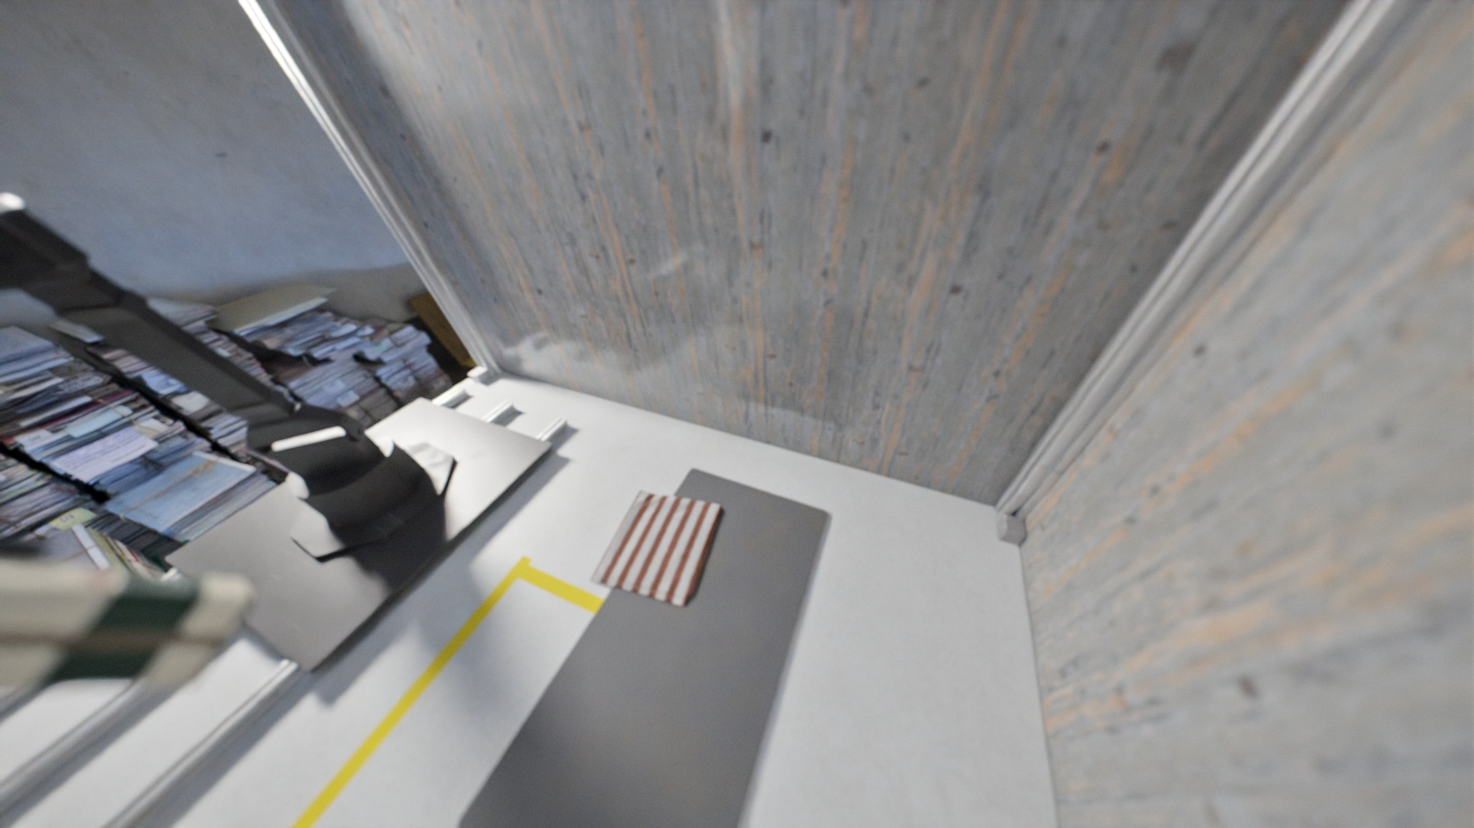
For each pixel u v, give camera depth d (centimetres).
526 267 64.5
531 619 48.5
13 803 37.1
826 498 60.9
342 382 157.2
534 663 44.8
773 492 62.1
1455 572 15.6
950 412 50.9
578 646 45.7
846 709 40.6
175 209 130.3
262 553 53.9
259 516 58.7
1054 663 39.9
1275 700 20.6
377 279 184.8
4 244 27.4
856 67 32.6
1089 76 28.0
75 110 111.7
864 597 49.2
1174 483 30.3
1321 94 23.1
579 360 76.1
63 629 13.6
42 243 29.0
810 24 31.9
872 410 55.7
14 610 12.9
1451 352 17.2
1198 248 29.7
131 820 35.0
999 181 33.8
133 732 41.2
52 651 13.4
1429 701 15.5
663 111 40.6
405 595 51.4
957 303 41.7
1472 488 15.7
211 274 140.0
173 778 36.8
